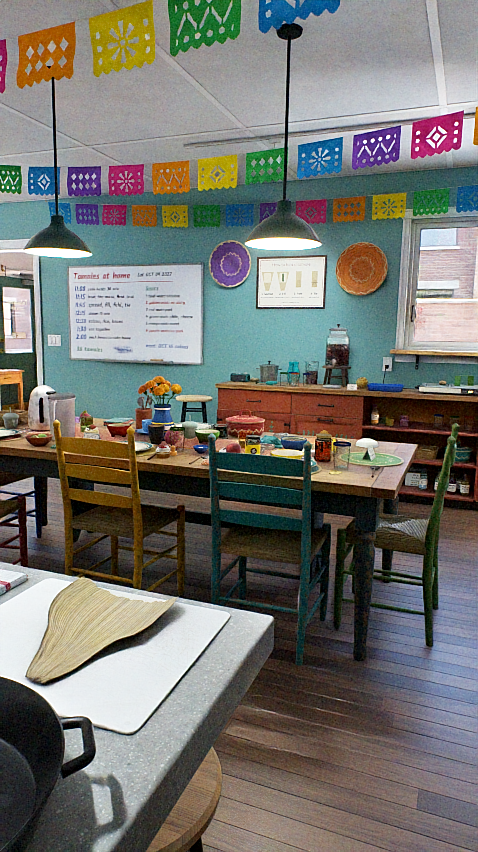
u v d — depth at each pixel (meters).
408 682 2.257
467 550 3.665
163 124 3.757
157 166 3.741
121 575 3.195
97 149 4.302
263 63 2.882
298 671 2.317
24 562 3.046
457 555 3.578
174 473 2.516
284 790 1.712
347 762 1.829
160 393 2.938
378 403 5.056
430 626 2.507
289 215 2.613
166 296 5.640
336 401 4.713
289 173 4.850
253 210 5.056
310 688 2.207
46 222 6.028
